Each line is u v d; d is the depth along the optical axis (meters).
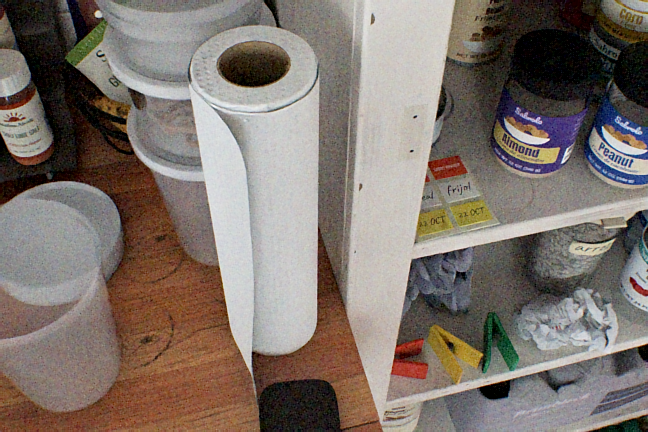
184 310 0.635
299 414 0.560
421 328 0.891
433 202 0.622
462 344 0.842
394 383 0.845
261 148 0.415
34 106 0.671
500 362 0.863
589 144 0.635
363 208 0.534
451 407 1.090
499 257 0.960
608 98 0.636
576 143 0.673
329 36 0.499
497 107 0.636
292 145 0.423
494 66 0.740
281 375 0.598
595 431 1.408
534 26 0.784
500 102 0.617
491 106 0.703
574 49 0.581
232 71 0.436
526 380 0.913
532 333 0.854
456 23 0.707
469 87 0.719
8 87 0.637
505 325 0.895
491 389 1.007
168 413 0.575
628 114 0.628
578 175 0.648
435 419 1.111
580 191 0.636
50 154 0.720
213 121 0.406
